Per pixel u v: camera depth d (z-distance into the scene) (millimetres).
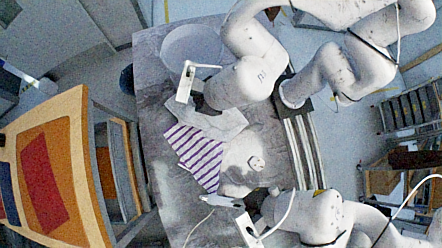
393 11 114
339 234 172
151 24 1511
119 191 501
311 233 178
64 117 313
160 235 1246
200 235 537
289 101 585
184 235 534
